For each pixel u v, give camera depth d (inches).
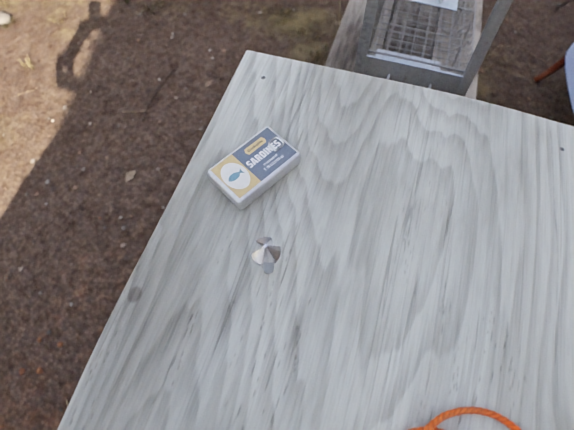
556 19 73.74
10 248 54.65
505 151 19.91
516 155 19.78
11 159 61.91
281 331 16.20
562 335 15.64
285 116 21.43
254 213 18.75
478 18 48.83
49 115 65.82
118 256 53.57
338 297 16.76
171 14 76.80
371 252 17.65
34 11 80.26
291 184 19.43
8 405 45.04
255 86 22.50
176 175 59.32
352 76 22.60
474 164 19.61
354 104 21.64
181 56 71.05
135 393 15.29
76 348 48.10
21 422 44.15
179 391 15.29
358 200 18.89
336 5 76.24
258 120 21.36
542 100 64.00
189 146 61.72
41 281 52.26
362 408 14.80
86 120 64.91
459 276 17.01
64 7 80.20
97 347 16.14
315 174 19.65
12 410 44.77
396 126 20.85
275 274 17.32
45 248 54.49
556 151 19.84
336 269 17.33
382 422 14.54
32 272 52.90
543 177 19.14
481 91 65.05
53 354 47.79
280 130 21.00
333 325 16.24
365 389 15.10
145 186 58.59
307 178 19.56
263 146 19.37
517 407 14.49
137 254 53.61
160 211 56.56
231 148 20.56
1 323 49.67
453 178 19.27
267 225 18.43
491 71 67.19
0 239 55.36
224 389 15.27
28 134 64.12
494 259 17.30
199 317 16.58
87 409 15.02
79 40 74.56
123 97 66.96
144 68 69.99
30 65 69.84
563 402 14.51
